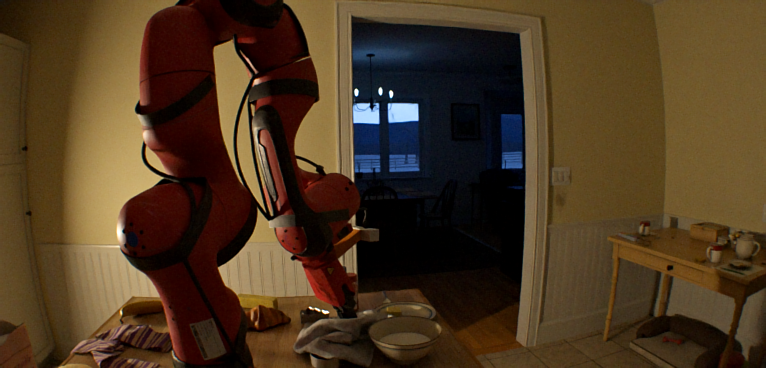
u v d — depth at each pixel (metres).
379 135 6.872
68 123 1.994
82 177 2.041
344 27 2.201
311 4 2.170
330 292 0.826
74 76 1.972
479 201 7.125
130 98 2.054
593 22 2.456
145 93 0.472
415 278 4.279
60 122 1.982
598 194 2.566
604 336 2.475
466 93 6.916
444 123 6.902
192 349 0.495
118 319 0.946
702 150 2.258
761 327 1.618
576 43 2.445
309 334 0.861
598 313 2.648
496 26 2.369
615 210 2.605
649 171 2.635
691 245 2.006
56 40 1.919
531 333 2.568
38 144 1.964
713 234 1.982
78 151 2.022
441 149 6.934
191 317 0.487
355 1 2.188
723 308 1.995
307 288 2.312
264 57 0.622
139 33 2.022
